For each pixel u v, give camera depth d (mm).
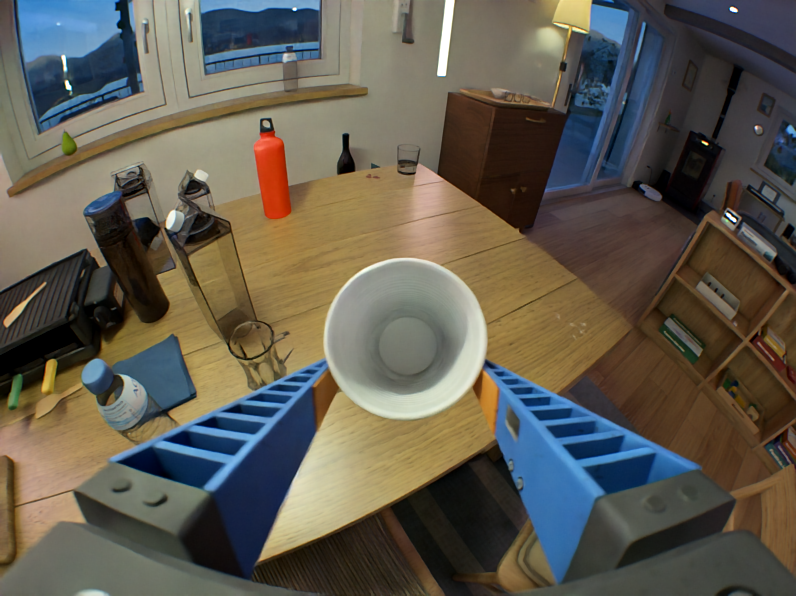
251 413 90
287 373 492
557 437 79
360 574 509
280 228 774
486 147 1467
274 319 567
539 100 1600
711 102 2789
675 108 2925
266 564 495
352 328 167
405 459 412
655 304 1574
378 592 482
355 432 435
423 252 740
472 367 139
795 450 800
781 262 848
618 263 2148
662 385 1386
